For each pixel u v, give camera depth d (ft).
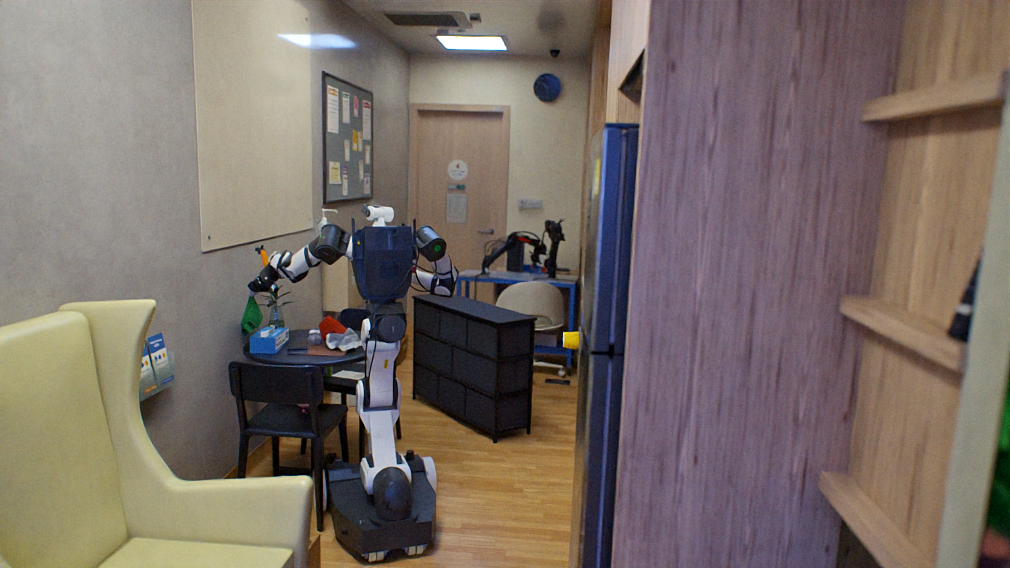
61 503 6.340
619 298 5.998
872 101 5.113
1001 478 3.197
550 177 22.681
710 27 5.283
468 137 22.961
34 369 6.192
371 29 18.016
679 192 5.508
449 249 23.649
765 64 5.290
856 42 5.204
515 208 22.957
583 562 6.436
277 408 11.116
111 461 7.164
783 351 5.640
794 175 5.405
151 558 6.840
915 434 4.701
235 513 7.199
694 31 5.299
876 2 5.146
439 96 22.583
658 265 5.620
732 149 5.416
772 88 5.314
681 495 5.926
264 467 12.289
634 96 8.316
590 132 16.979
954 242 4.344
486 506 11.129
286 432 10.100
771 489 5.842
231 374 9.933
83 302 7.255
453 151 23.084
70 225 7.327
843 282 5.505
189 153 9.579
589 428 6.218
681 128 5.426
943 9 4.603
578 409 7.575
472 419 14.302
